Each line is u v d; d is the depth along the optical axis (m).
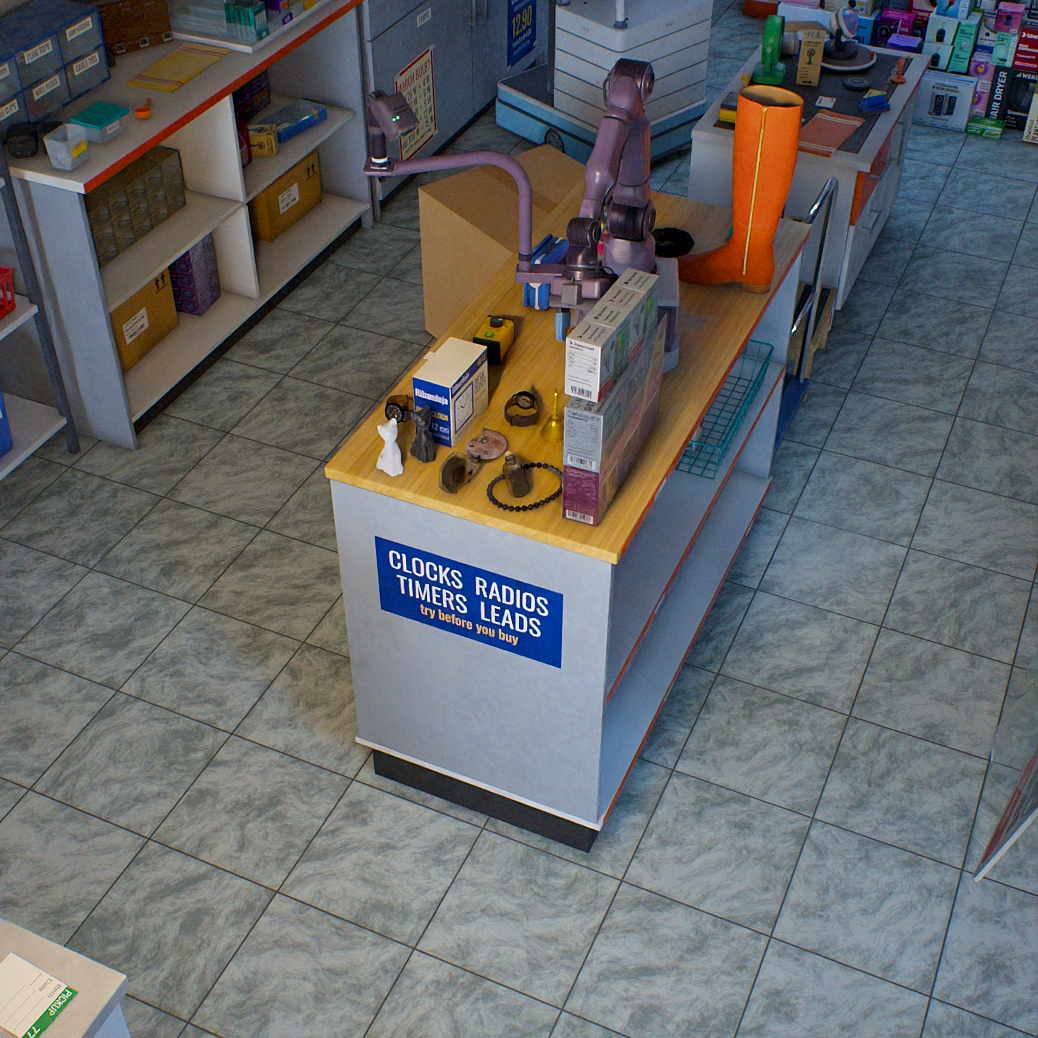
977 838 3.112
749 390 3.331
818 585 3.734
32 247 3.832
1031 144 5.720
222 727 3.362
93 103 3.966
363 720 3.105
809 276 4.578
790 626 3.617
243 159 4.555
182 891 3.011
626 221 2.703
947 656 3.535
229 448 4.192
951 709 3.400
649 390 2.634
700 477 3.255
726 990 2.831
